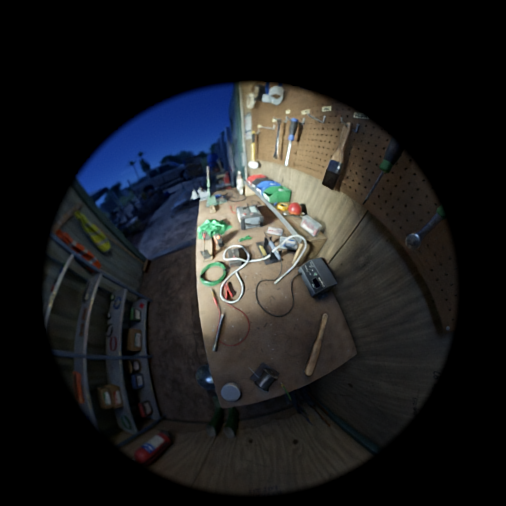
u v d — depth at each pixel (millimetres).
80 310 427
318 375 330
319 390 709
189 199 3147
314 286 442
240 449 375
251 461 255
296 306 457
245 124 445
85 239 503
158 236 2220
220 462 243
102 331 685
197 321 1320
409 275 132
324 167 235
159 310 1387
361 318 328
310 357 329
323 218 392
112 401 314
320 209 385
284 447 337
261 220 634
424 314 92
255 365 366
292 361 365
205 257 563
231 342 406
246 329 426
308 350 378
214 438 503
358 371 329
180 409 812
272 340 404
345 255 353
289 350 384
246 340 408
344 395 399
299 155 291
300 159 302
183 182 5191
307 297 472
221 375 351
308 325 420
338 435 267
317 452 212
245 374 352
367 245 246
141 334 1104
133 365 814
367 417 192
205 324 438
